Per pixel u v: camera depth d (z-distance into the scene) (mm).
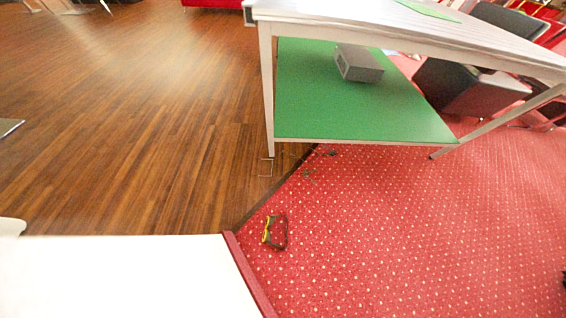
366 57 1034
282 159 877
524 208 827
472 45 325
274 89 1245
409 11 460
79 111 940
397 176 882
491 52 338
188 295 219
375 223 717
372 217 733
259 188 769
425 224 730
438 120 884
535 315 528
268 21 295
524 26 657
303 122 747
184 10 2259
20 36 1560
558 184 971
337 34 320
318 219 709
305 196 768
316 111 803
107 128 882
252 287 466
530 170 1025
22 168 678
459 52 347
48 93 1016
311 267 596
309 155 909
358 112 835
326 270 594
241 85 1241
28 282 85
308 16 285
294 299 531
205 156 840
